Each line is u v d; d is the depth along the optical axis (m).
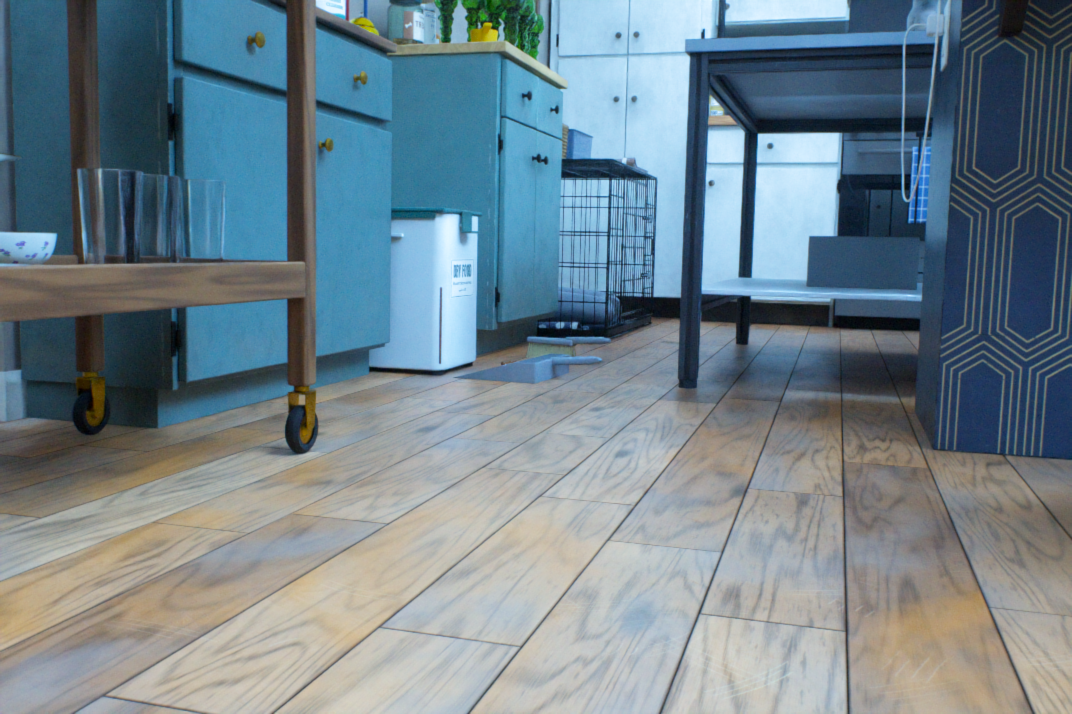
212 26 1.750
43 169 1.761
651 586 0.992
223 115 1.795
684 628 0.884
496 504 1.294
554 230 3.514
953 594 0.988
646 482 1.435
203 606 0.911
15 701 0.717
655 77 4.764
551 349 2.975
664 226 4.819
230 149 1.820
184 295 1.250
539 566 1.047
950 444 1.712
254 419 1.870
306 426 1.564
